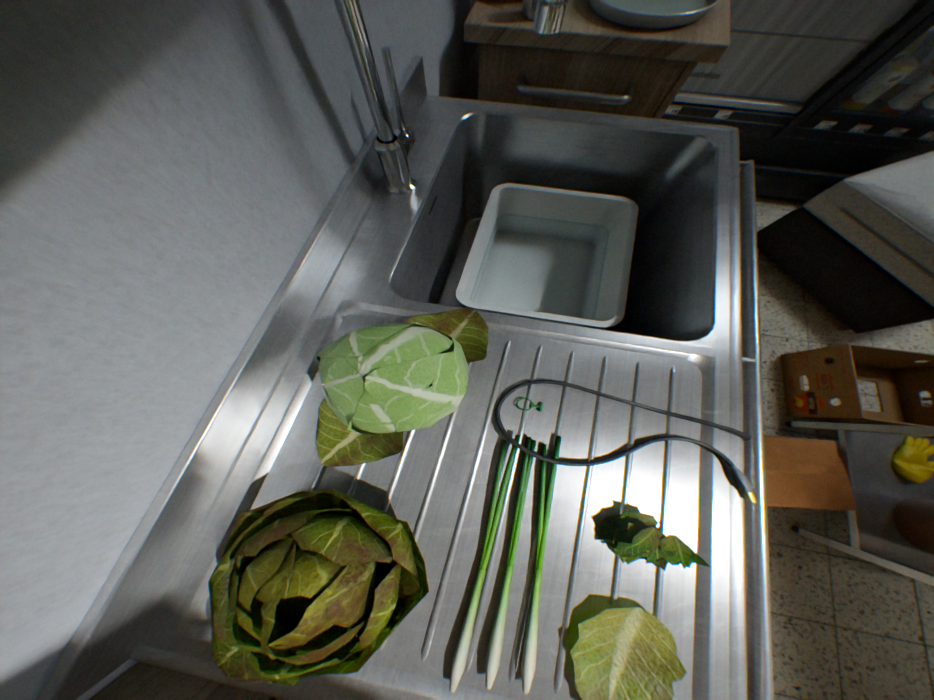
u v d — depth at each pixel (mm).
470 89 811
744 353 408
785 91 1103
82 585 222
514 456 313
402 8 402
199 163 216
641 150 525
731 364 349
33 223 151
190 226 223
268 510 263
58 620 213
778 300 1360
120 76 165
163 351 230
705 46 486
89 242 172
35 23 135
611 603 277
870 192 1024
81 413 192
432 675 262
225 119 225
